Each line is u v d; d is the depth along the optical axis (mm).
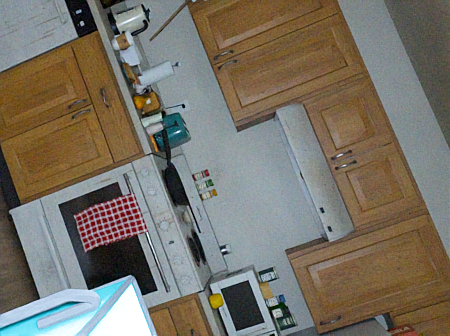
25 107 3396
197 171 3765
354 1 3589
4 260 3174
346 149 3249
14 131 3404
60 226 3269
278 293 3622
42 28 3397
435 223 3438
